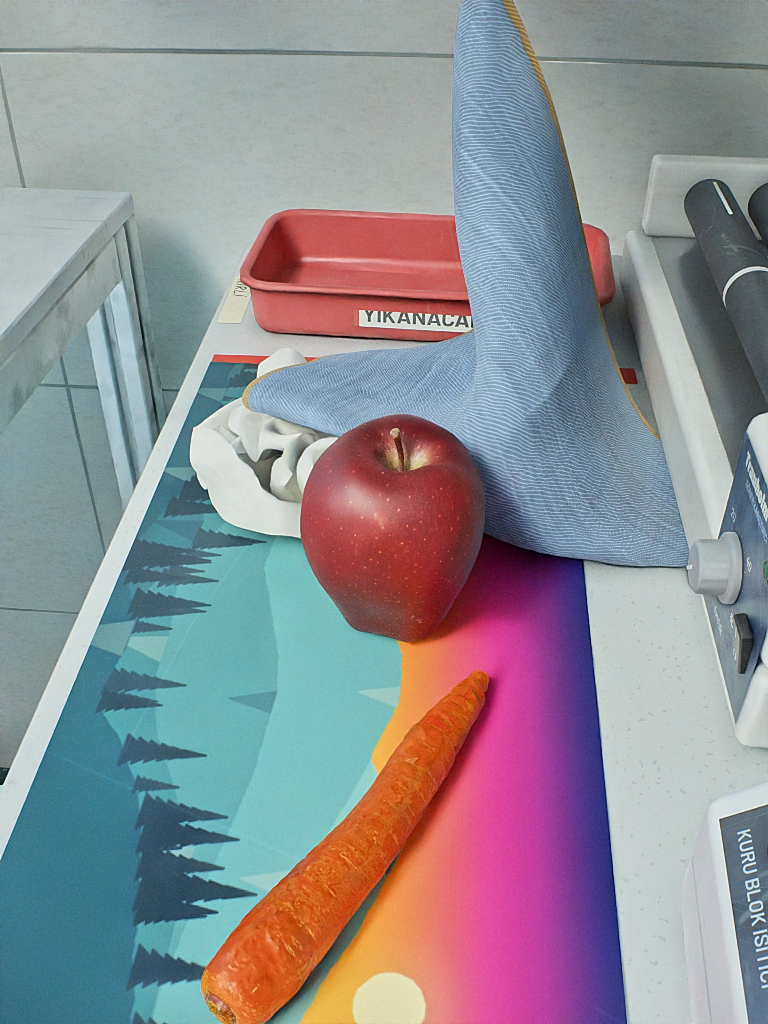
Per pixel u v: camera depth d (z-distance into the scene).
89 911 0.341
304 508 0.403
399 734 0.401
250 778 0.384
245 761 0.390
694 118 0.751
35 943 0.331
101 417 0.968
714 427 0.483
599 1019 0.312
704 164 0.623
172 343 0.910
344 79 0.755
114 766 0.388
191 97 0.772
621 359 0.631
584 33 0.720
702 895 0.299
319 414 0.476
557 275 0.461
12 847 0.360
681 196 0.635
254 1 0.725
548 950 0.330
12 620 1.156
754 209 0.616
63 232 0.707
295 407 0.484
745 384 0.512
